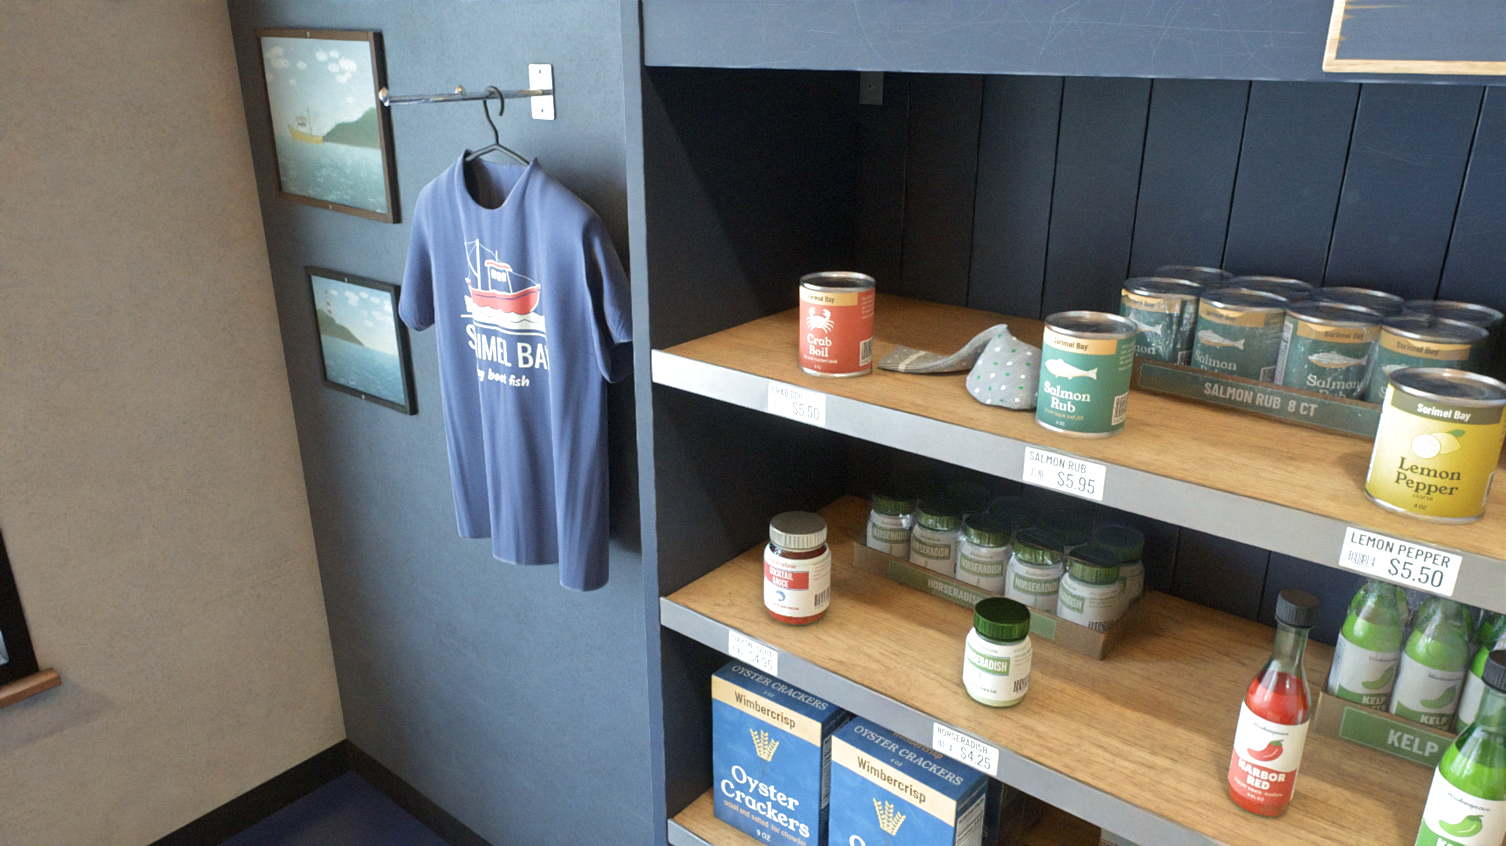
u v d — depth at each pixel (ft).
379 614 7.861
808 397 3.019
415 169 6.029
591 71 4.923
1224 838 2.608
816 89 3.770
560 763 6.790
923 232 3.982
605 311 4.772
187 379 7.194
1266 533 2.296
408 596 7.492
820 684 3.310
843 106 3.922
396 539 7.375
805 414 3.044
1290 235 3.180
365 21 5.949
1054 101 3.527
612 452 5.590
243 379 7.501
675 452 3.602
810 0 2.672
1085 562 3.343
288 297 7.419
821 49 2.691
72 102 6.303
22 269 6.292
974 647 3.085
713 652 4.047
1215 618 3.589
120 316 6.774
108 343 6.754
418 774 8.184
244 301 7.383
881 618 3.591
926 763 3.376
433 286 5.537
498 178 5.177
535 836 7.263
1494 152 2.810
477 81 5.468
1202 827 2.644
